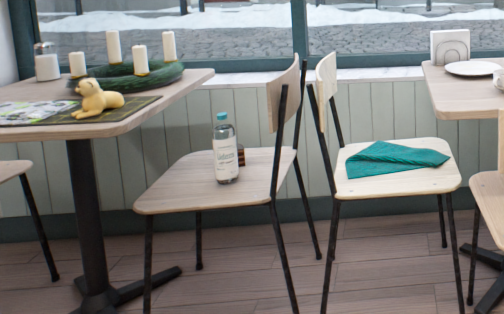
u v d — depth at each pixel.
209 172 1.434
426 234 1.843
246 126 1.866
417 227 1.893
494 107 1.182
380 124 1.927
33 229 1.827
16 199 1.807
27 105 1.200
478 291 1.520
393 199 1.977
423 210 1.999
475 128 1.976
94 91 1.144
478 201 1.240
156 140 1.834
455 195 2.006
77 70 1.348
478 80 1.453
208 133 1.853
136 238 1.843
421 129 1.950
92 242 1.390
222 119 1.331
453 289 1.531
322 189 1.940
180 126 1.836
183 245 1.793
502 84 1.282
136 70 1.366
